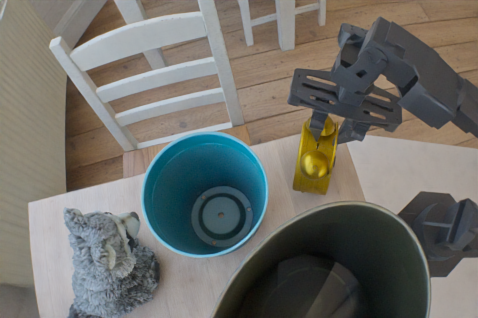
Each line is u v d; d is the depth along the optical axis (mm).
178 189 593
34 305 1035
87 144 1595
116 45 707
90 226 450
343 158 643
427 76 296
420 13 1652
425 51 312
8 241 887
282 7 1350
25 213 1018
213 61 805
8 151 1005
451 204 651
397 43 307
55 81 1450
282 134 1489
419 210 728
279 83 1582
